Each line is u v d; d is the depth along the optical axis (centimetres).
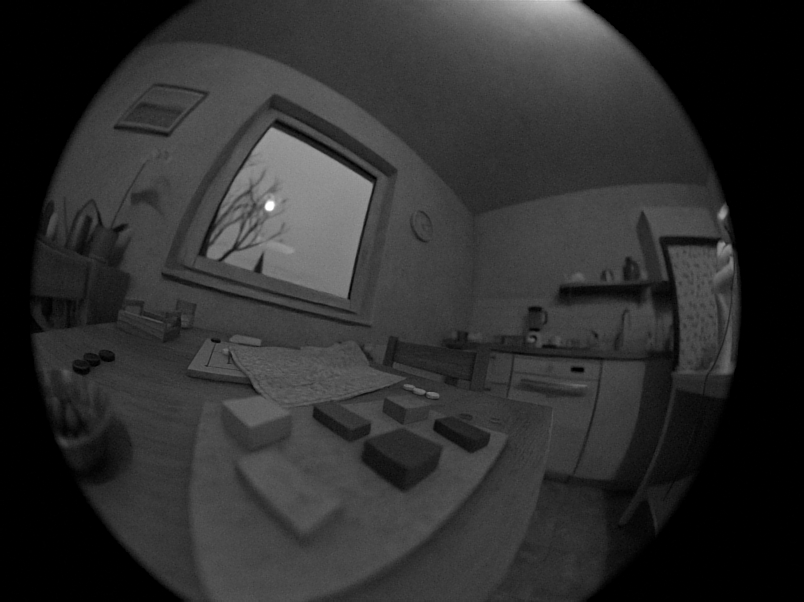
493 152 126.0
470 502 8.6
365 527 5.8
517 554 23.4
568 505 38.2
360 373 46.6
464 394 41.4
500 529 5.5
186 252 57.1
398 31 43.3
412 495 8.7
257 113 65.8
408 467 9.4
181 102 28.8
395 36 47.2
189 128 39.5
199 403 13.1
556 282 137.8
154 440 5.3
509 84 61.7
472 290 208.5
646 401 33.7
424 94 90.2
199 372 18.4
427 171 161.0
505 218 189.3
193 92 30.9
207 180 57.5
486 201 191.9
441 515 6.8
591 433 56.4
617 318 87.2
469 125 107.7
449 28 35.3
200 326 56.2
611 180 82.7
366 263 118.3
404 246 134.5
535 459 12.6
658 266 46.8
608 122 39.4
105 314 19.6
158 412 8.0
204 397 14.7
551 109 63.5
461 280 190.7
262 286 82.7
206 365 21.1
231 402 11.6
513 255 176.8
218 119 48.7
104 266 17.0
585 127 58.6
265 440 10.7
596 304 104.7
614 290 90.2
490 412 28.8
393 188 132.4
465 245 202.1
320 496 6.4
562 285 118.5
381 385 40.4
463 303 192.3
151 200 36.3
